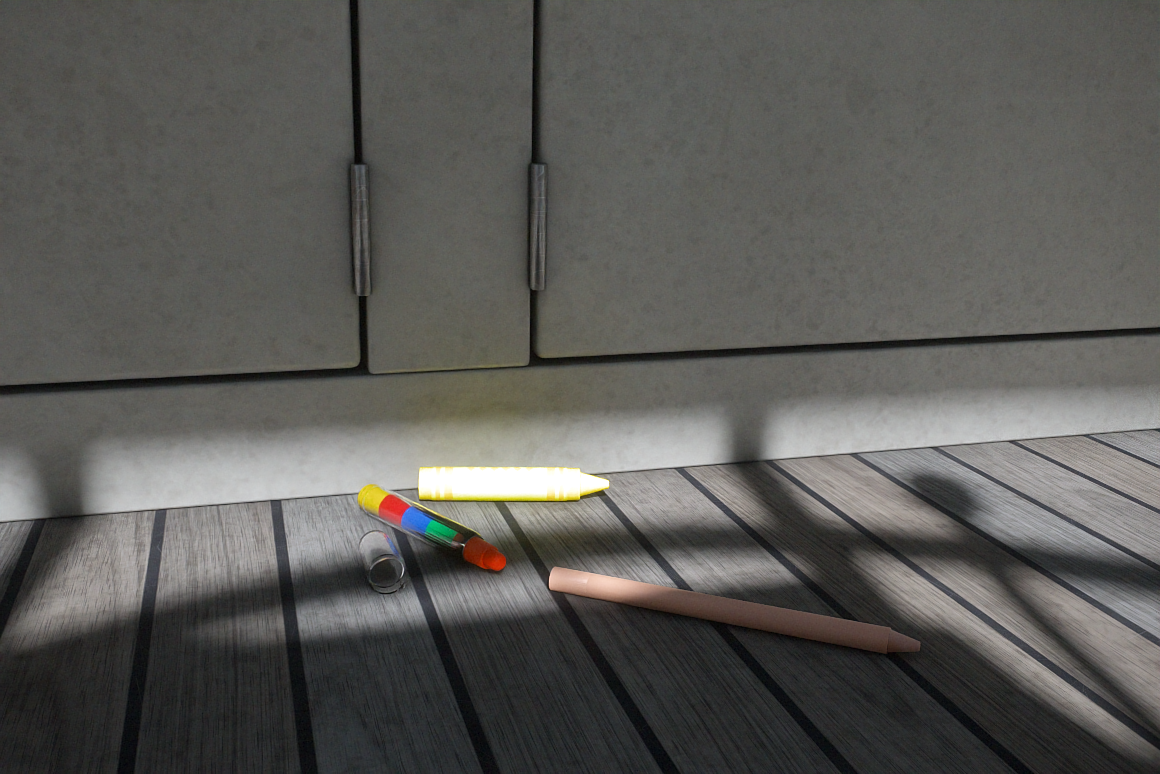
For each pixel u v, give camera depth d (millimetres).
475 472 549
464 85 523
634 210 562
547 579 471
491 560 466
